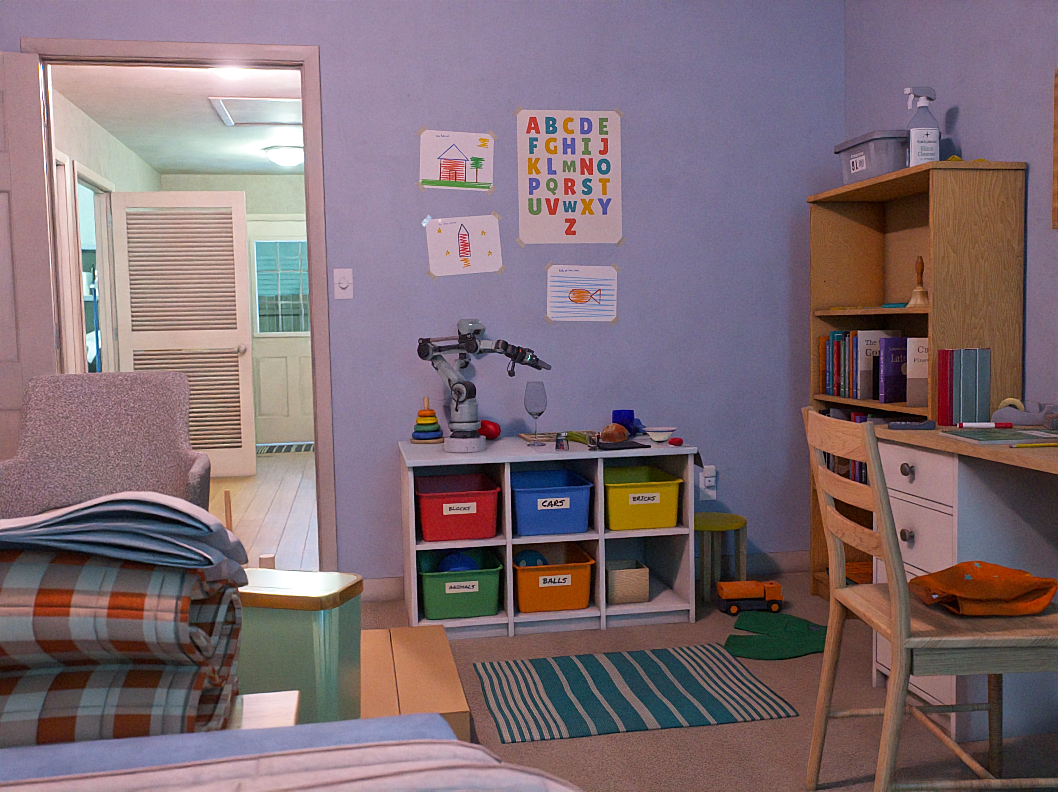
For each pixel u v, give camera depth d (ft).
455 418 11.261
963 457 7.910
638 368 13.061
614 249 12.894
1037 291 9.708
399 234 12.390
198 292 23.058
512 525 11.487
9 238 11.421
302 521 17.960
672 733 8.384
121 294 22.753
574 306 12.848
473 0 12.357
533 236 12.690
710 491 13.332
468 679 9.766
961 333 9.746
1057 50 9.323
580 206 12.773
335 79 12.126
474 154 12.486
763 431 13.434
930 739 8.157
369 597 12.585
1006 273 9.790
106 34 11.630
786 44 13.121
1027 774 7.501
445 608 11.003
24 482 8.396
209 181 29.102
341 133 12.182
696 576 13.354
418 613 11.271
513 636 11.054
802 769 7.664
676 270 13.062
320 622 6.838
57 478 8.627
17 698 4.108
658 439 11.641
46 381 8.787
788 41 13.124
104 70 17.315
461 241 12.531
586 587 11.272
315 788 2.644
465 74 12.401
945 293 9.687
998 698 7.340
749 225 13.200
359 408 12.448
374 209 12.315
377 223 12.333
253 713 5.080
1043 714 8.202
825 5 13.181
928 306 10.109
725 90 13.015
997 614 6.401
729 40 12.979
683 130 12.951
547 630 11.187
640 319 13.020
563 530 11.190
